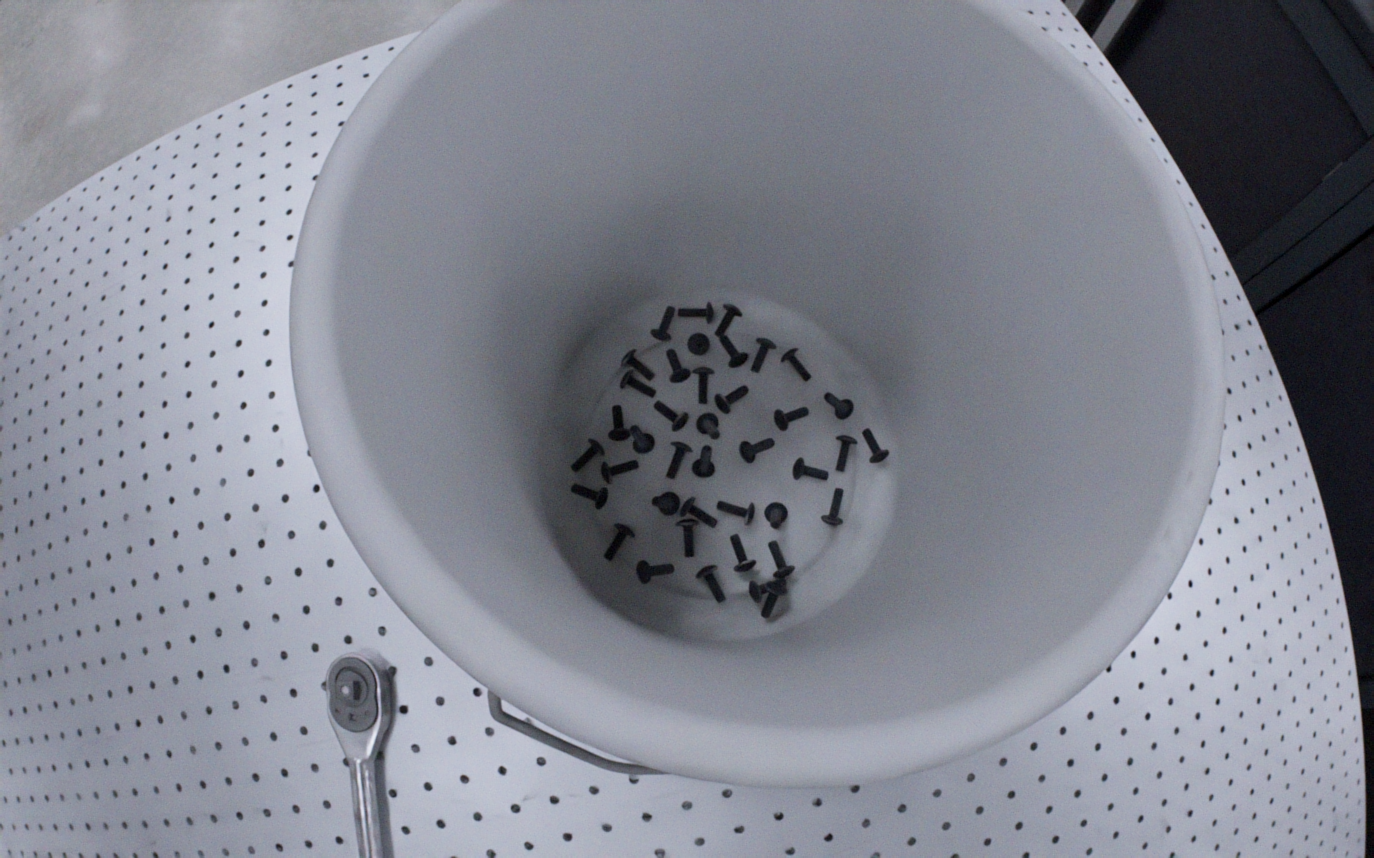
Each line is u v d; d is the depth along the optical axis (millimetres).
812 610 436
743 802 415
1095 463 241
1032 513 272
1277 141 699
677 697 179
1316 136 621
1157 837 410
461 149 252
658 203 386
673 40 280
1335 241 642
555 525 441
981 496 332
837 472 460
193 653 415
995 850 409
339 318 190
